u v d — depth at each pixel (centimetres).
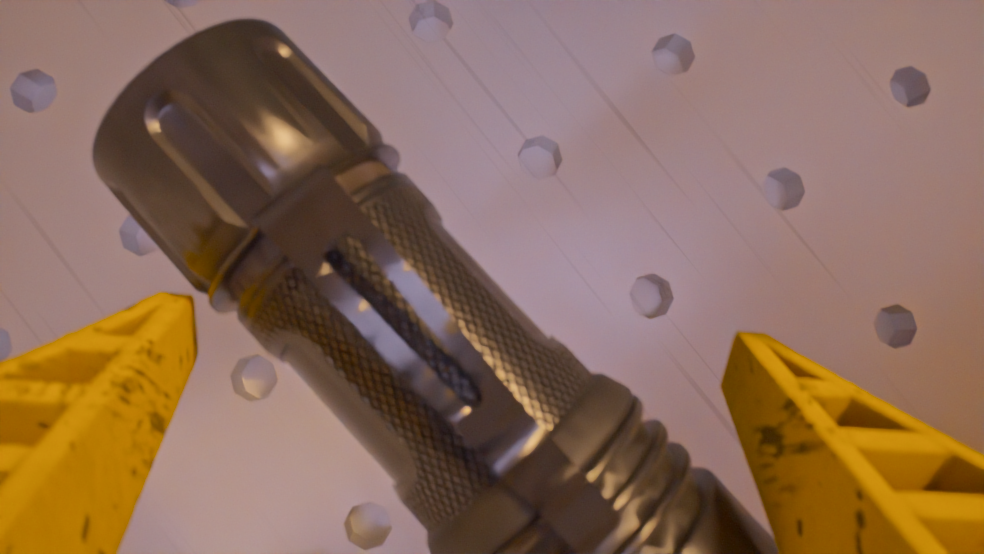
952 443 7.9
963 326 23.2
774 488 8.7
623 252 22.9
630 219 23.0
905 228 23.4
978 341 23.2
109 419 7.3
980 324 23.3
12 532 5.7
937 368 23.1
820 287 23.1
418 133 22.9
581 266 22.8
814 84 23.7
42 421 7.2
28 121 22.4
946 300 23.3
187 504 21.6
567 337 22.6
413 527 21.8
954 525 6.8
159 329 8.6
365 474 21.9
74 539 6.7
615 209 23.0
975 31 24.2
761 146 23.4
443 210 22.7
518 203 22.9
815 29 23.9
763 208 23.3
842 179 23.5
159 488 21.6
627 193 23.1
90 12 22.8
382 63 23.1
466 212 22.8
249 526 21.6
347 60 23.0
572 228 22.9
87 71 22.6
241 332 22.1
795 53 23.8
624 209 23.0
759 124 23.5
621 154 23.2
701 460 22.4
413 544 21.8
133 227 22.9
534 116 23.2
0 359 22.8
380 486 21.9
